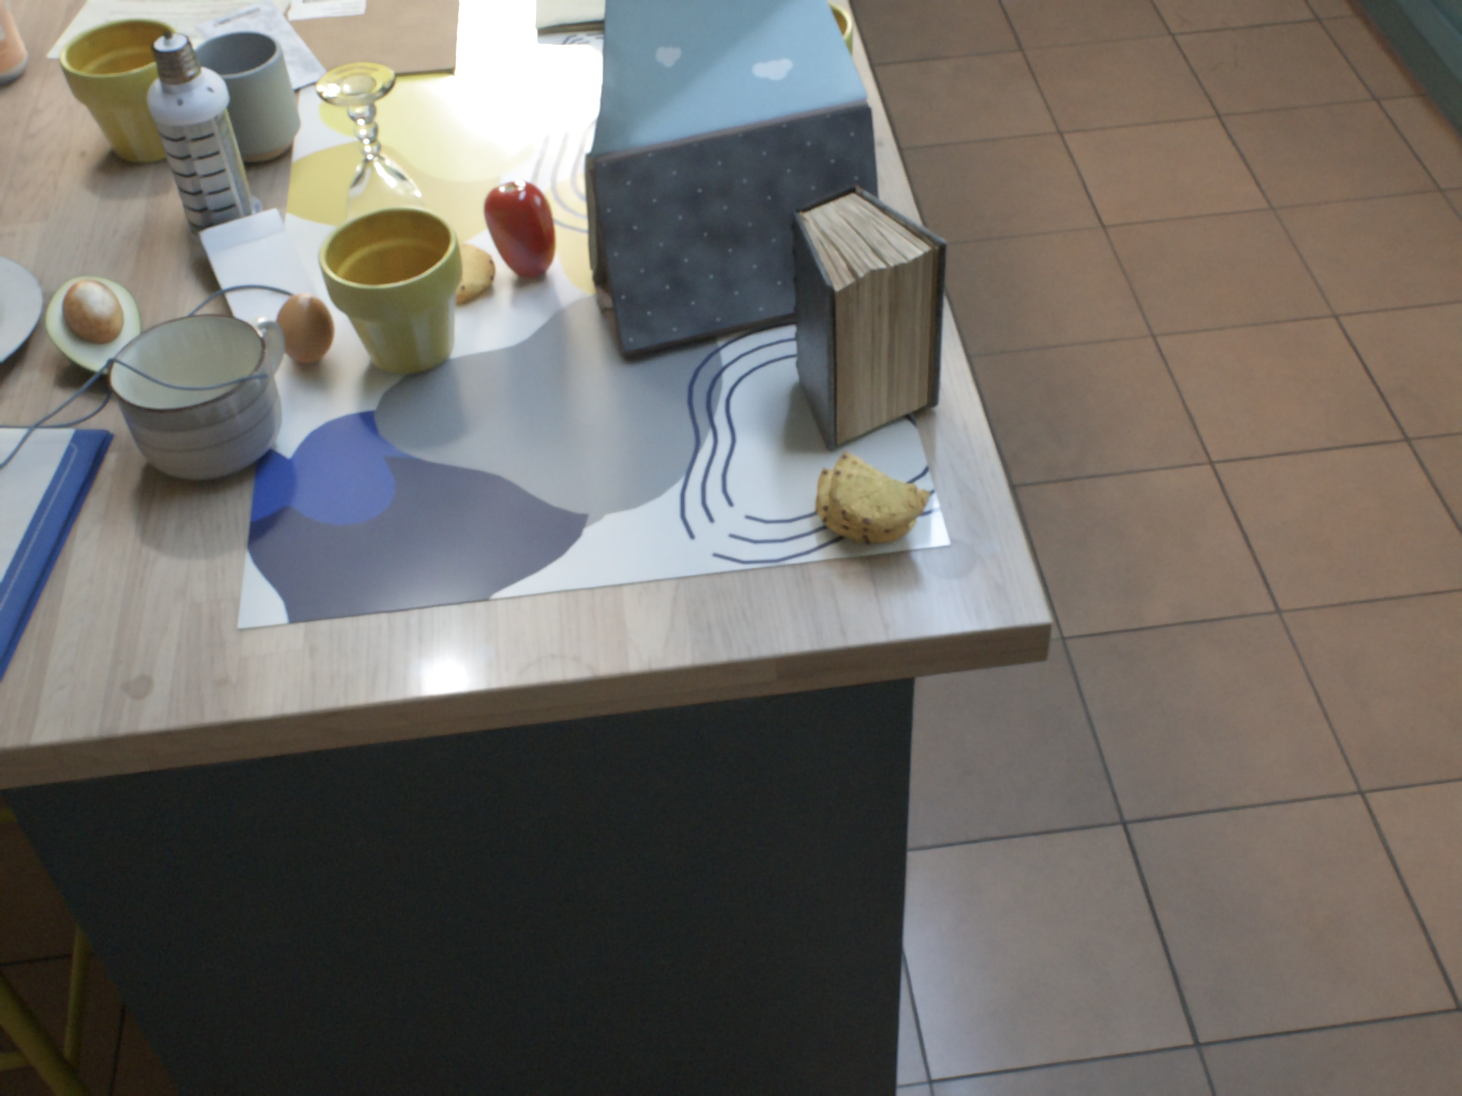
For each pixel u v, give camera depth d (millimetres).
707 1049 1445
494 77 1602
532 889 1246
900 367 1204
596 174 1224
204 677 1102
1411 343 2688
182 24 1698
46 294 1396
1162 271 2842
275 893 1210
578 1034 1401
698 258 1278
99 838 1142
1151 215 2953
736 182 1256
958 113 3202
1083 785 2126
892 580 1136
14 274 1388
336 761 1115
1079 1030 1896
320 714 1080
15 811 1111
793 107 1253
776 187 1268
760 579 1142
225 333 1245
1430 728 2165
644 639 1109
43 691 1099
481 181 1482
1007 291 2822
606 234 1248
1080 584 2361
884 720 1155
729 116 1244
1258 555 2385
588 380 1290
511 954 1304
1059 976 1944
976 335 2746
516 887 1242
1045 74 3286
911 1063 1877
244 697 1088
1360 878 2017
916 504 1124
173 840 1153
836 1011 1426
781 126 1247
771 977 1375
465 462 1232
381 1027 1356
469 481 1218
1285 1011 1902
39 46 1680
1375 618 2296
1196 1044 1879
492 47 1640
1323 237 2889
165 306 1378
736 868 1259
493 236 1344
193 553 1181
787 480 1205
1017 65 3312
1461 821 2066
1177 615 2314
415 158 1511
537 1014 1371
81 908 1195
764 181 1262
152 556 1180
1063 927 1987
